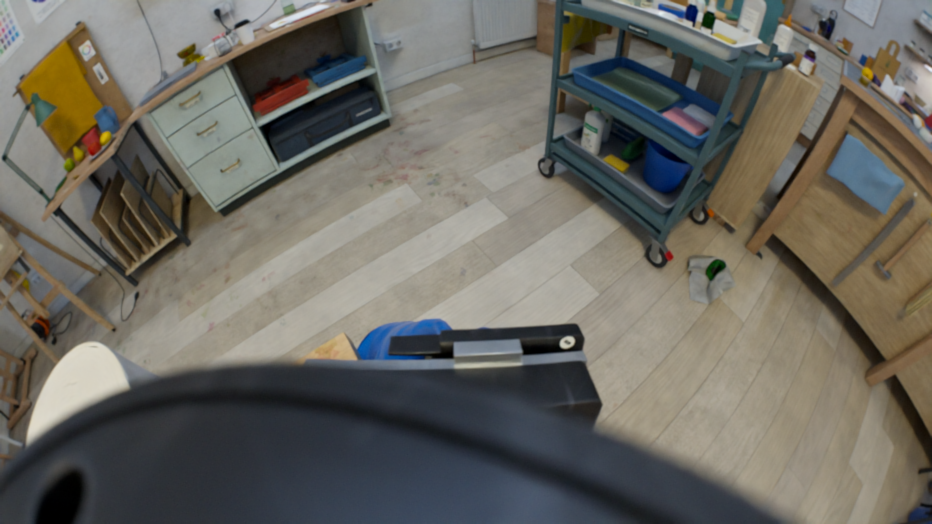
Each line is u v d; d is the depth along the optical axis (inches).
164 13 38.34
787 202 35.79
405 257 51.74
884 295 23.87
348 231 56.16
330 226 57.36
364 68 62.30
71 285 54.29
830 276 33.28
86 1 23.16
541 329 4.55
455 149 66.90
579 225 52.53
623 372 38.35
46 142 32.83
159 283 54.25
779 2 49.13
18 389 37.39
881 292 24.35
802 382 32.10
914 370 18.58
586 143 49.87
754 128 34.75
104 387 2.49
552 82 43.62
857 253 27.37
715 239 48.58
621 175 44.52
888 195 19.07
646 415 34.79
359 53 64.68
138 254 52.67
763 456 28.17
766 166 35.90
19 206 32.58
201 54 50.44
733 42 24.01
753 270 44.17
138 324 48.53
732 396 33.83
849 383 29.24
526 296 46.01
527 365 4.18
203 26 46.41
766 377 34.08
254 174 60.71
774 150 33.43
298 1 55.82
